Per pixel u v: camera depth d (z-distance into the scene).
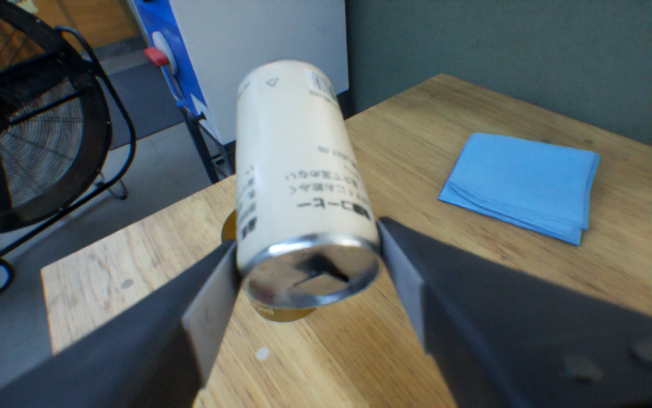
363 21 0.779
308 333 0.307
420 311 0.081
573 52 0.481
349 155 0.136
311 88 0.152
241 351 0.300
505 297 0.065
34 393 0.057
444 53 0.649
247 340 0.307
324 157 0.124
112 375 0.059
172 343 0.072
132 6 2.794
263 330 0.312
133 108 2.259
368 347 0.293
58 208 1.311
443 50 0.648
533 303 0.062
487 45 0.575
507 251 0.351
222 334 0.099
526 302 0.063
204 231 0.409
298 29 0.688
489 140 0.446
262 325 0.316
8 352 1.092
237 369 0.289
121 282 0.365
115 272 0.375
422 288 0.078
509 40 0.543
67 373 0.061
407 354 0.286
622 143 0.459
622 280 0.317
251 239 0.108
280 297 0.135
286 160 0.121
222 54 0.622
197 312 0.084
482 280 0.073
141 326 0.074
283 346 0.300
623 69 0.446
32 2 2.564
